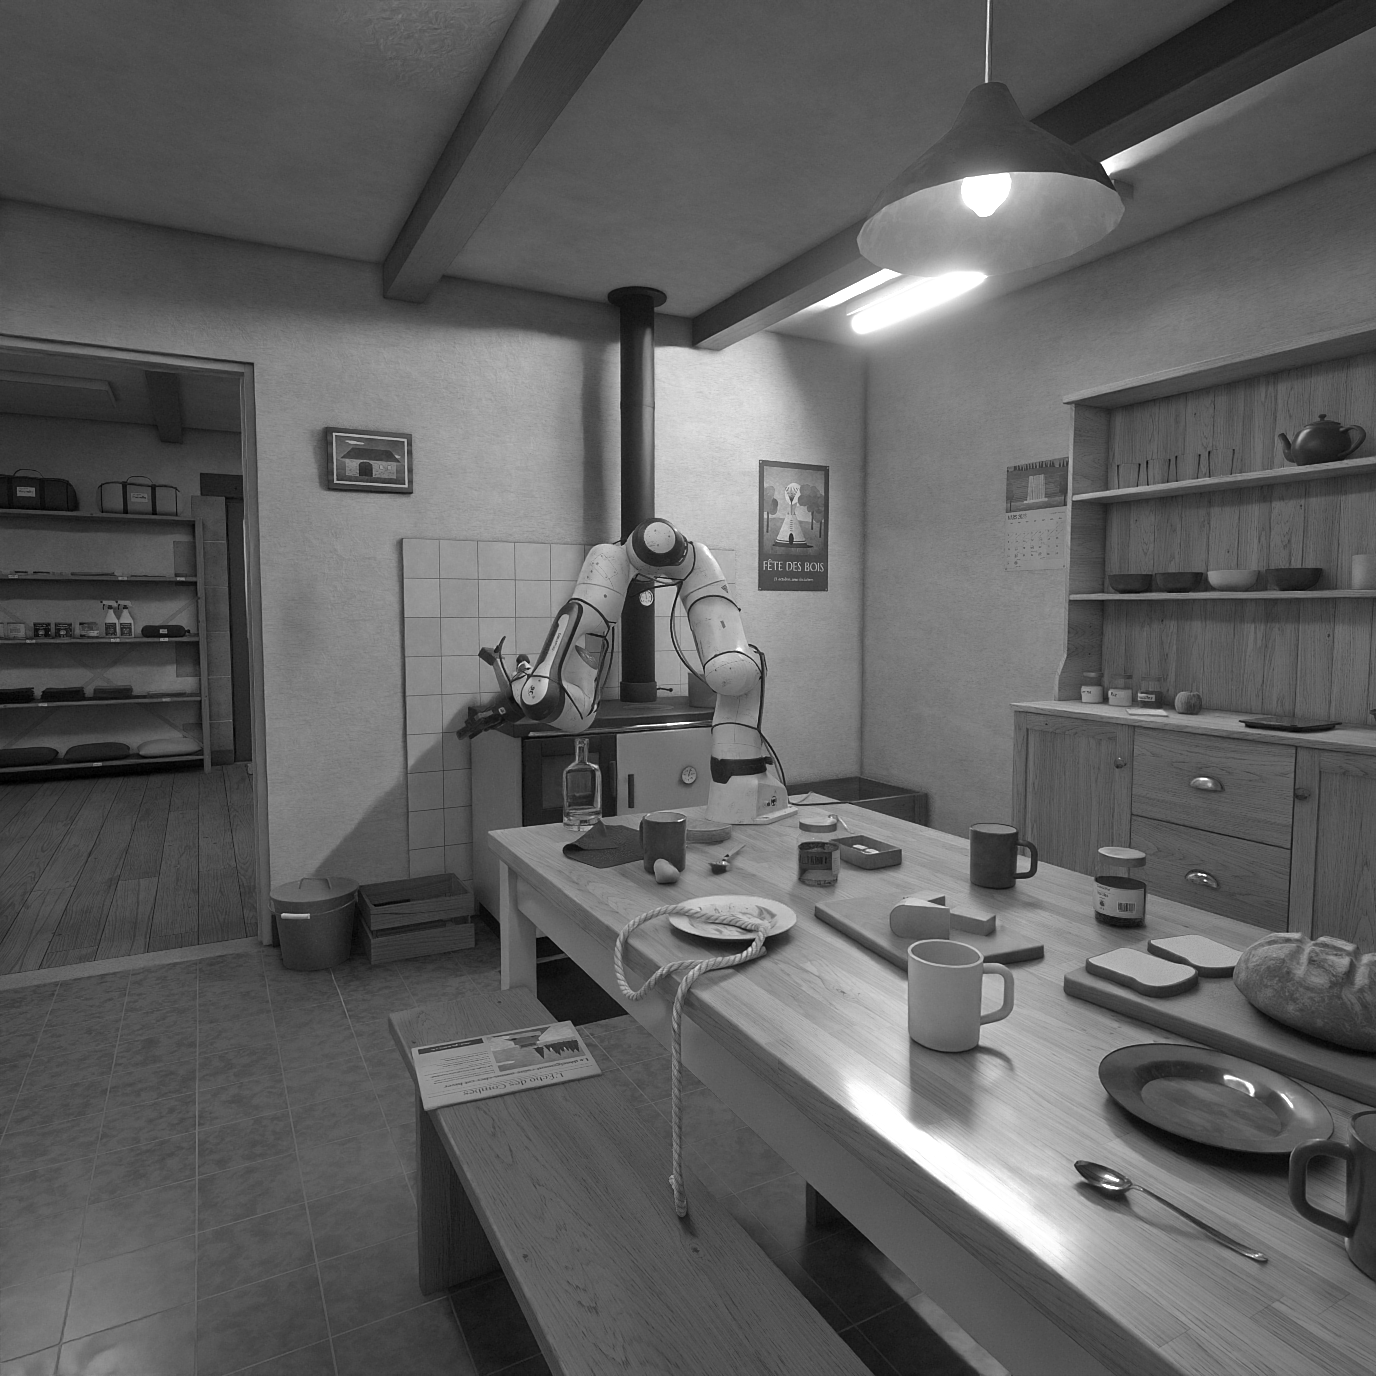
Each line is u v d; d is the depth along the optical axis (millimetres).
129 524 6735
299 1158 2034
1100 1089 888
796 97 2244
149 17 1943
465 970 3092
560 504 3724
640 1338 976
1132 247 3158
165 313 3026
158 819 5294
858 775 4559
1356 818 2213
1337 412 2593
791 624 4308
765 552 4210
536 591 3687
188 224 2991
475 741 3512
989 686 3797
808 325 4049
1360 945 2214
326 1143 2091
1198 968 1107
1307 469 2501
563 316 3680
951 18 1943
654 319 3872
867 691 4496
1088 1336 620
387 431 3384
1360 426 2447
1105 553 3271
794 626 4317
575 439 3737
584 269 3384
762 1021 1034
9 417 6356
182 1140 2102
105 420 6604
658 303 3724
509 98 2037
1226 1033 960
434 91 2220
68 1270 1689
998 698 3757
